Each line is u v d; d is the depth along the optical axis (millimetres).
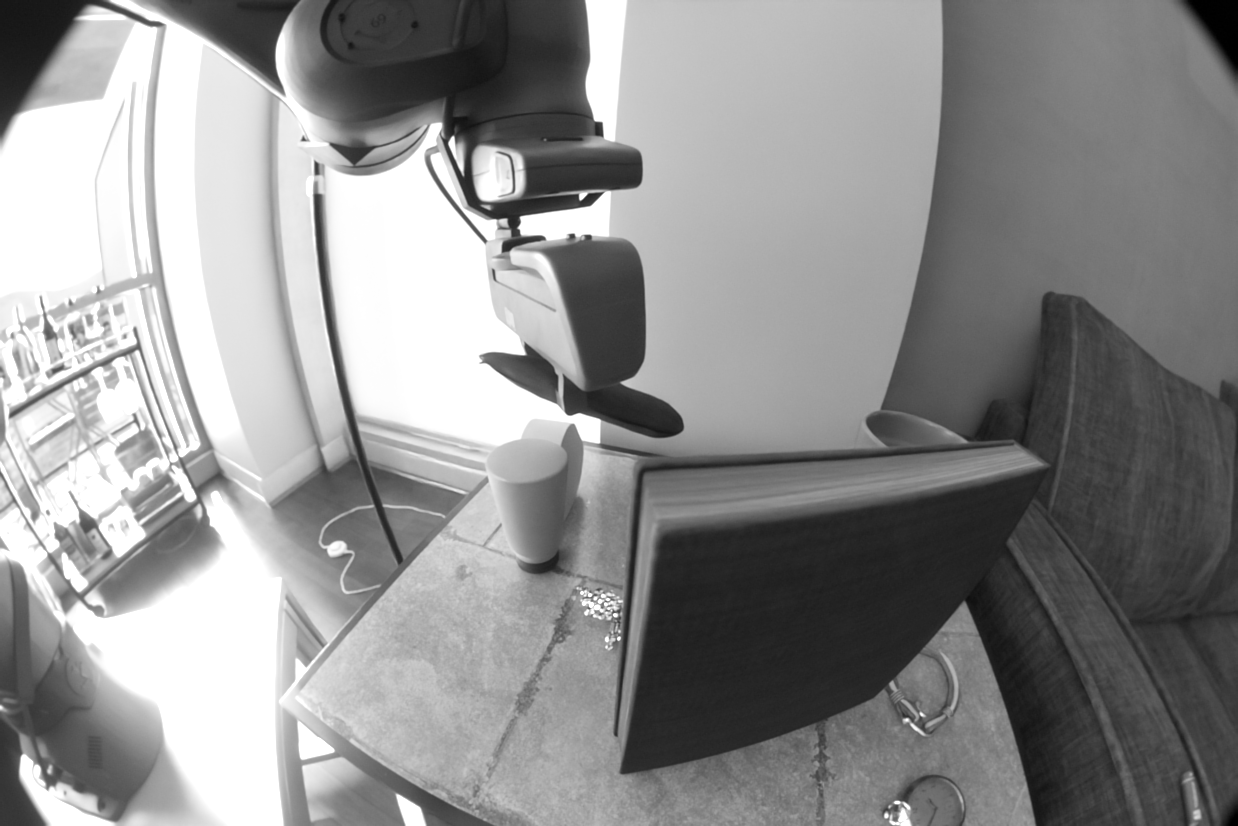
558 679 234
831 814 149
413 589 282
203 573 801
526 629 267
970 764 155
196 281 748
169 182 583
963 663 231
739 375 466
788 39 262
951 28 292
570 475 380
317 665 201
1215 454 220
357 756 156
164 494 805
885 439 377
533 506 265
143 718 117
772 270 397
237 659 236
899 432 374
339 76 88
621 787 172
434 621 259
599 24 653
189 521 967
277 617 298
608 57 700
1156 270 311
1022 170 377
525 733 196
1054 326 386
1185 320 306
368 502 1293
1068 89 248
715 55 291
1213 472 215
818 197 345
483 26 106
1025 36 233
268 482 1152
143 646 185
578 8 131
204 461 1185
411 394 1366
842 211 345
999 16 235
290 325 1128
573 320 171
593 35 672
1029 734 195
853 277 375
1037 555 298
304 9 61
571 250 168
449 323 1180
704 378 479
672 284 434
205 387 1012
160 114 442
